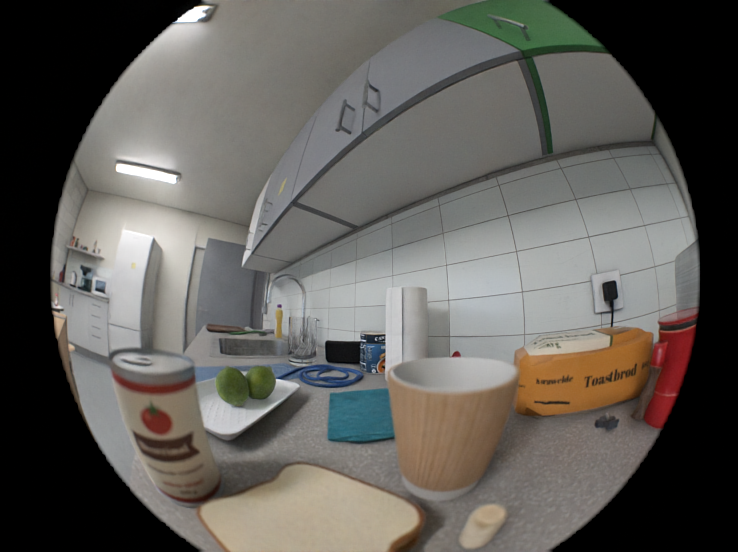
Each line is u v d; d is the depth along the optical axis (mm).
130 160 676
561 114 186
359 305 764
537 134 273
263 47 474
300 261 1267
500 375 129
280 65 666
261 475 89
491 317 417
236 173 1689
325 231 882
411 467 94
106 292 771
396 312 425
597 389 100
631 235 159
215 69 470
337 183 547
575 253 283
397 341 410
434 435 87
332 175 509
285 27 372
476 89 220
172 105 527
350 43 591
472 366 161
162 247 1808
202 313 1956
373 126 346
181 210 2060
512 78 166
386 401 283
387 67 370
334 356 582
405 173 502
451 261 521
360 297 768
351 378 437
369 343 501
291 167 782
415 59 282
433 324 529
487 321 423
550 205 331
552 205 327
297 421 207
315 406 265
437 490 77
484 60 153
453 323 487
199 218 2323
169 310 1829
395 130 355
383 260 710
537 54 86
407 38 342
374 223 790
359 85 473
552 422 129
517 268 388
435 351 508
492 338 405
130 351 55
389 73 350
